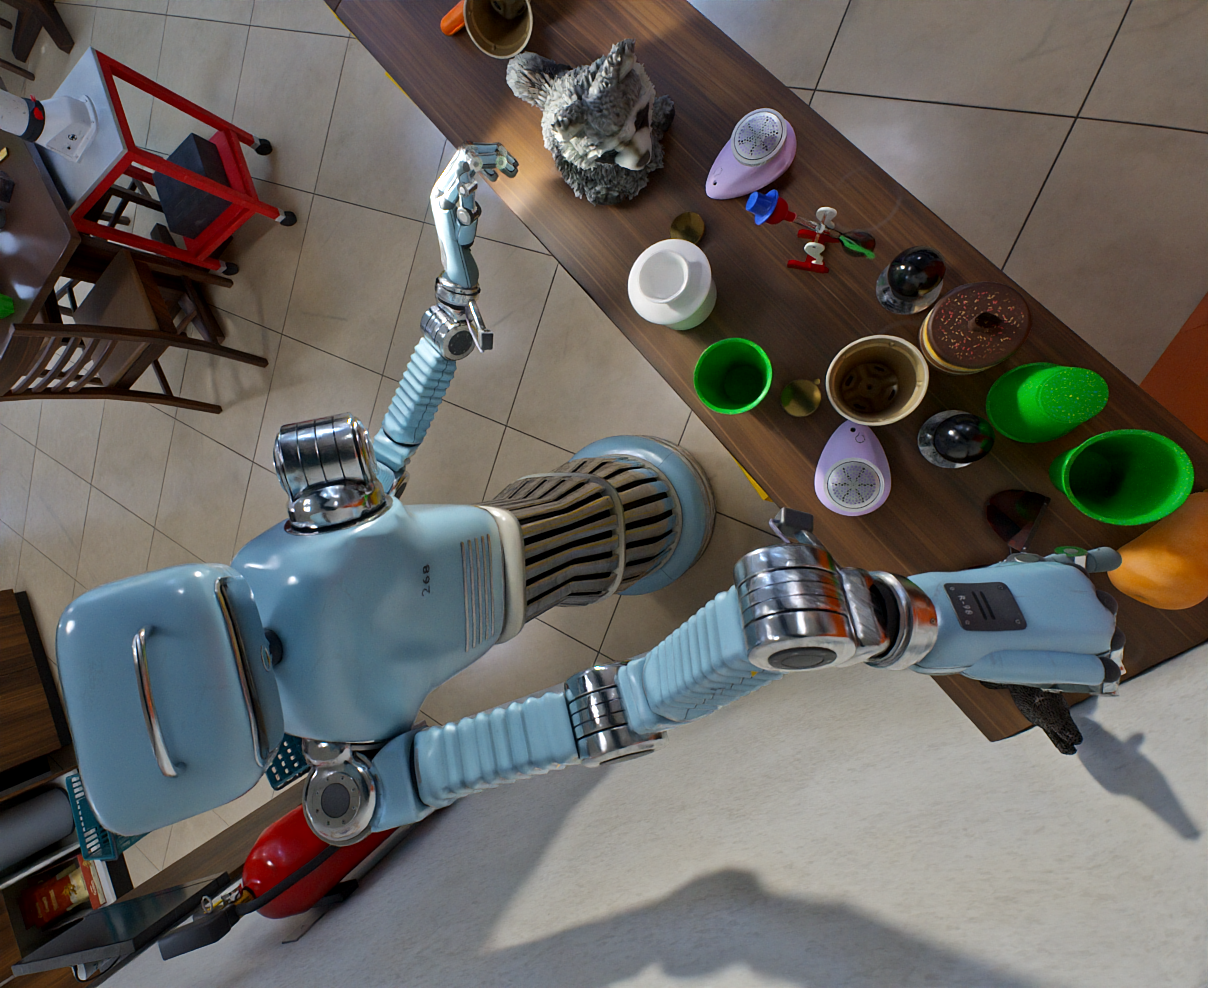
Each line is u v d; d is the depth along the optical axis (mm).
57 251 1904
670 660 497
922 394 589
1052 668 367
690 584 1831
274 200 2505
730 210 737
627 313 801
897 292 607
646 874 702
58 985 2834
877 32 1539
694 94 747
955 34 1470
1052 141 1402
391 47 944
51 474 3397
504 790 1235
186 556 2902
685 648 472
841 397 680
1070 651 370
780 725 937
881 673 955
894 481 677
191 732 413
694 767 929
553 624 2044
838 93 1586
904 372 639
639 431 1873
